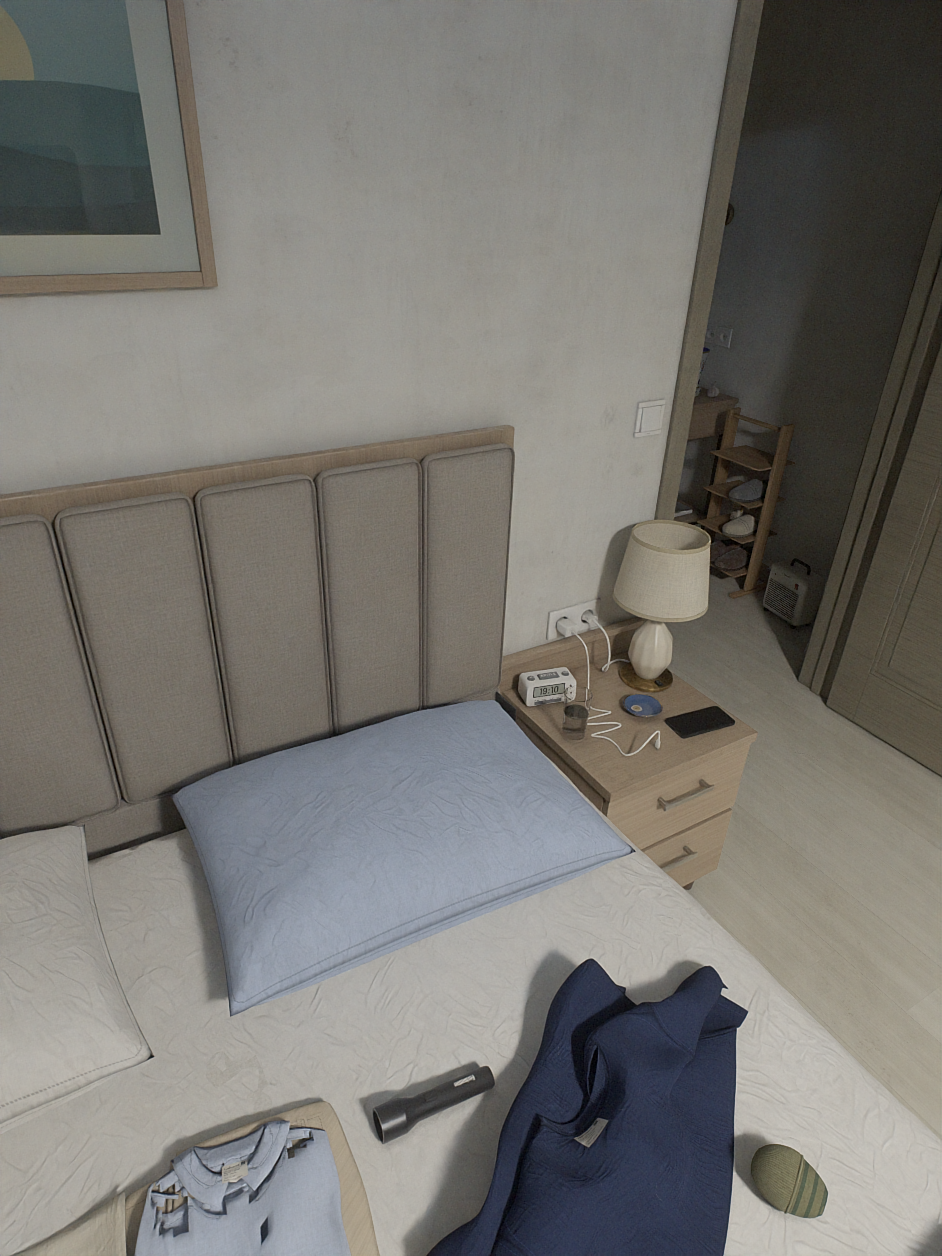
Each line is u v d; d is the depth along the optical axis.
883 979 1.929
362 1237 0.880
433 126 1.303
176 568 1.310
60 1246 0.883
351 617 1.538
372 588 1.532
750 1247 0.907
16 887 1.128
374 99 1.240
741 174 3.416
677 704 1.945
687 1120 1.013
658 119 1.507
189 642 1.382
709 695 2.969
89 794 1.418
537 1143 0.925
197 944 1.234
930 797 2.510
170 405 1.289
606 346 1.686
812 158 3.125
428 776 1.322
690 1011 1.095
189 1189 0.903
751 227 3.434
